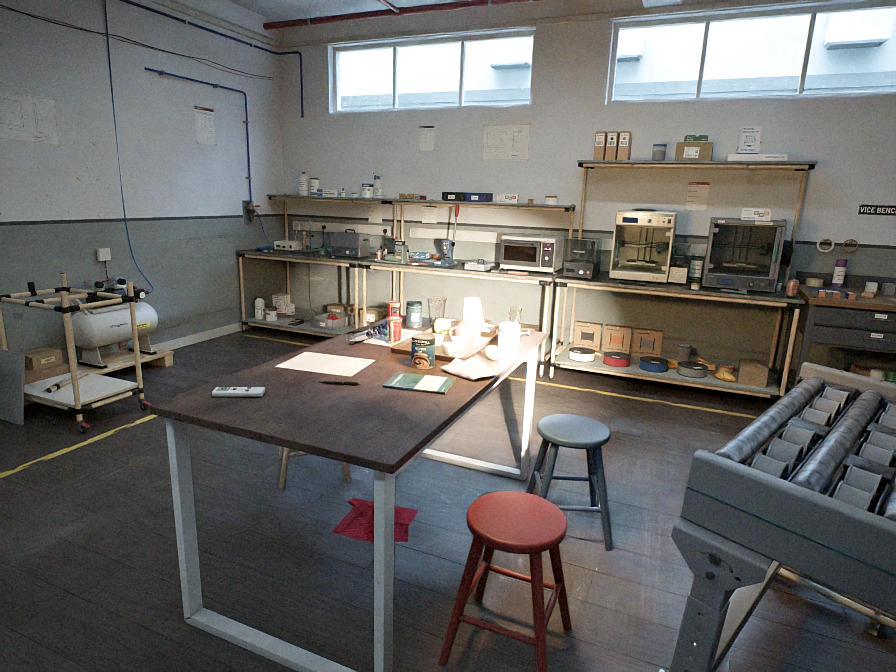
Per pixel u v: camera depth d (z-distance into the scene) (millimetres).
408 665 1670
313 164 5651
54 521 2324
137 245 4398
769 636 1826
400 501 2556
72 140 3849
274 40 5435
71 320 3623
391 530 1434
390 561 1452
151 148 4404
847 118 3857
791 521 1172
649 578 2089
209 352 4762
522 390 4070
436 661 1688
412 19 4938
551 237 4449
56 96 3720
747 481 1222
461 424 3434
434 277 5368
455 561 2151
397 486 2686
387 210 5423
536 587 1545
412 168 5229
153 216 4495
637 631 1830
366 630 1799
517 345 2266
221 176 5079
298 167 5731
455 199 4810
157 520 2353
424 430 1513
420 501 2562
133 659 1661
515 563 2150
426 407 1676
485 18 4687
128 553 2137
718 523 1280
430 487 2686
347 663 1671
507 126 4796
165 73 4380
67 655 1668
